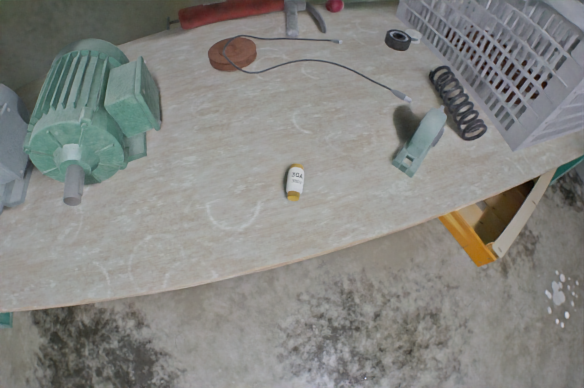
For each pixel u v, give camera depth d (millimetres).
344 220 342
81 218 351
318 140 406
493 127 419
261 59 511
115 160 340
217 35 567
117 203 362
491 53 540
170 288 305
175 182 377
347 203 354
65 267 313
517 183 360
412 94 456
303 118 428
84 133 275
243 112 438
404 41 508
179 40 568
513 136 381
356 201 355
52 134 257
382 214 344
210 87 474
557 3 216
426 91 462
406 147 385
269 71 490
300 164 362
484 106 433
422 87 467
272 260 320
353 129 415
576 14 196
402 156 370
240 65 483
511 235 432
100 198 367
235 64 483
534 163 378
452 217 497
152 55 544
